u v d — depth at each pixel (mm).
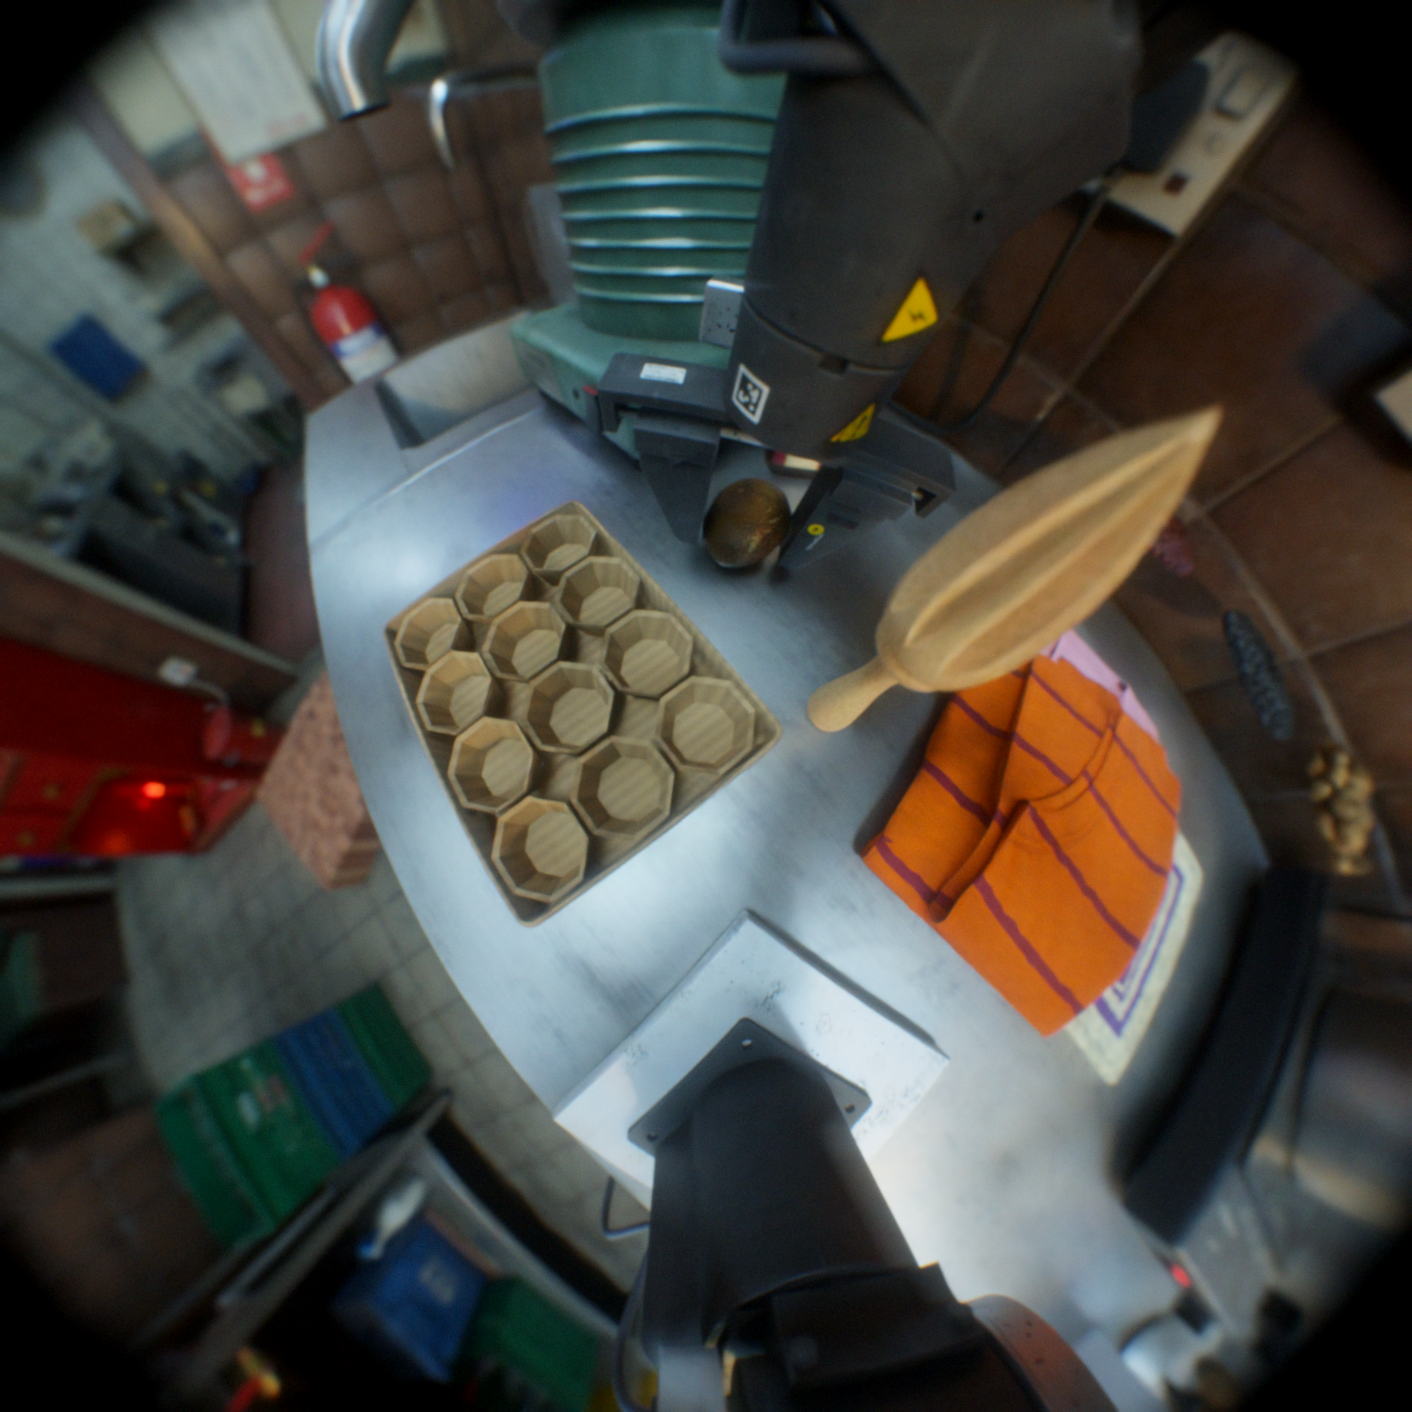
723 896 153
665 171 85
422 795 163
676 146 74
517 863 143
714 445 111
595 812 150
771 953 134
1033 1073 114
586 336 185
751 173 87
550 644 186
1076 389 152
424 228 385
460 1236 366
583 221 115
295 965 749
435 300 538
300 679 1073
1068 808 134
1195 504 125
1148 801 133
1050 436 191
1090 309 109
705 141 72
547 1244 506
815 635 193
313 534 227
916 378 250
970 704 170
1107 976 104
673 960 143
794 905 151
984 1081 116
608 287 151
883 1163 105
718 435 110
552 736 166
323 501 241
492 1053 731
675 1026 124
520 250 494
